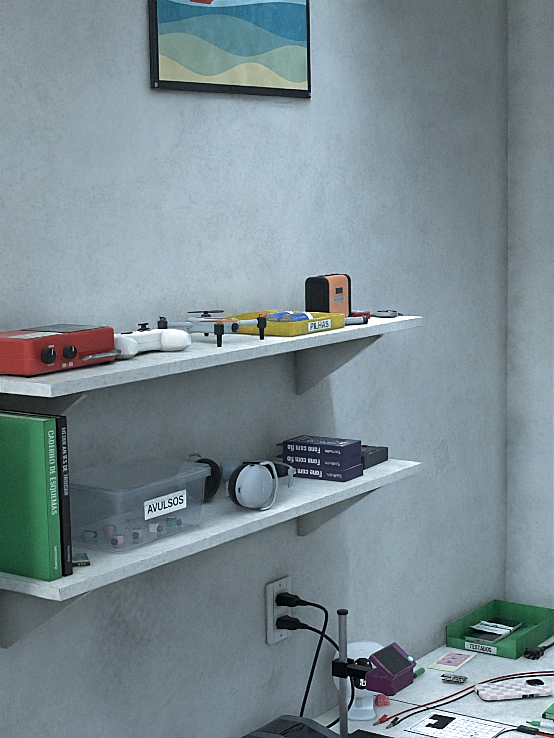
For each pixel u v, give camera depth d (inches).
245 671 106.01
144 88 92.61
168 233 95.55
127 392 93.16
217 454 101.53
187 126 96.46
